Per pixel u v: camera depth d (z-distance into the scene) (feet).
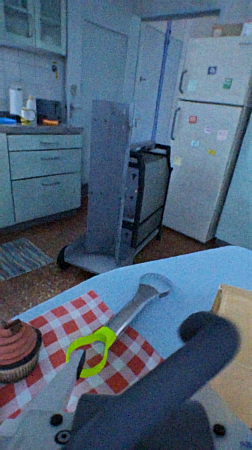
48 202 7.890
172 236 8.534
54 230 7.984
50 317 1.258
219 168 7.087
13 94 7.402
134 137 12.438
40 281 5.780
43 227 8.078
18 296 5.289
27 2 6.234
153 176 6.227
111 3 8.546
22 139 6.575
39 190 7.500
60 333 1.183
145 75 11.448
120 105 4.825
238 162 7.004
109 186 5.584
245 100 6.282
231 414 0.548
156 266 1.767
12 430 0.459
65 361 1.061
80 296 1.412
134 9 9.743
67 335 1.177
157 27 10.934
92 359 1.082
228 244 8.088
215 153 7.047
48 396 0.569
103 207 5.860
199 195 7.708
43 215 8.011
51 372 1.014
